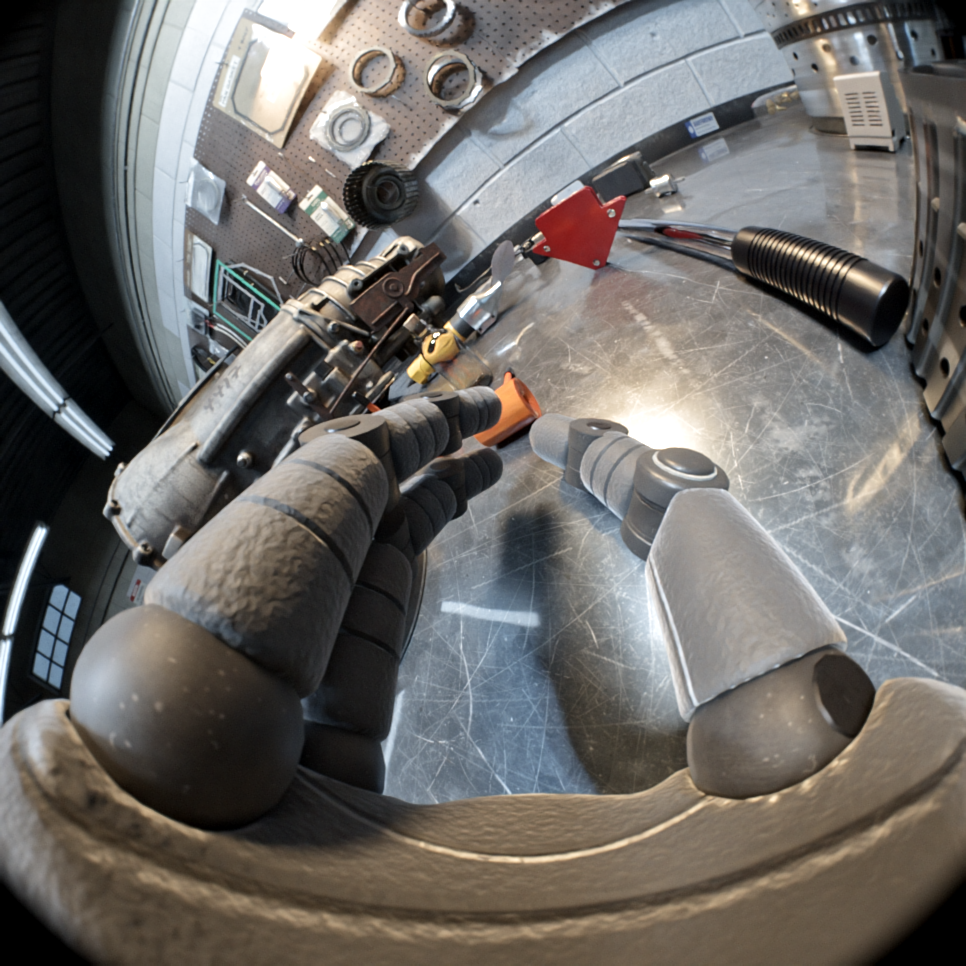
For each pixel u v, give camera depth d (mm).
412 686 120
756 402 77
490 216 615
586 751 56
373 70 244
